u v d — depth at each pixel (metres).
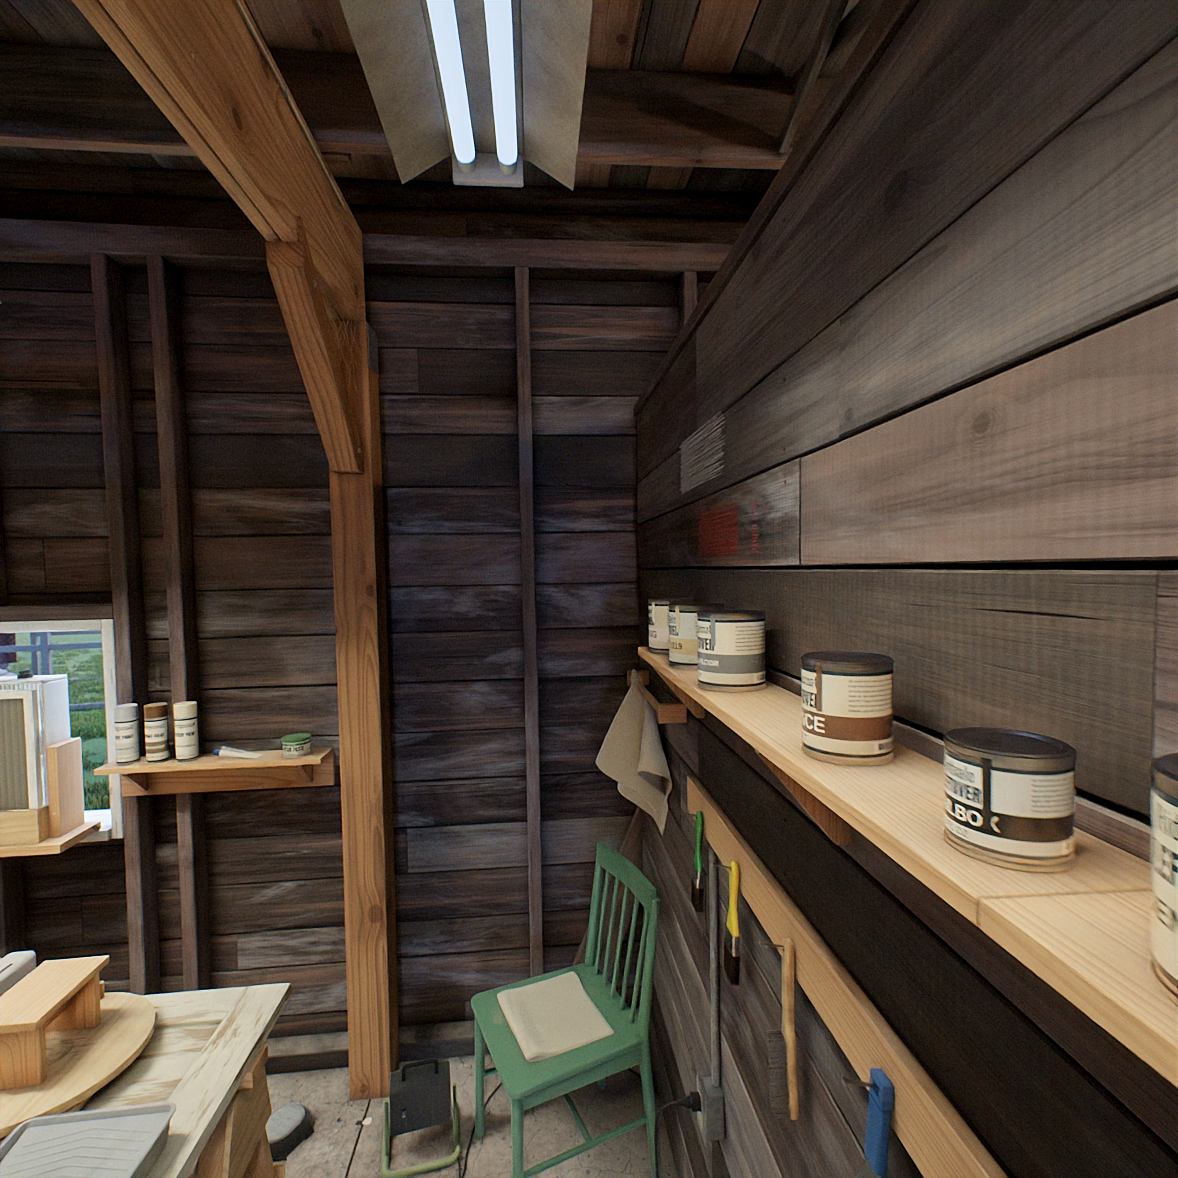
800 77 1.797
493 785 2.457
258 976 2.414
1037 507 0.498
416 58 0.758
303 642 2.371
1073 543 0.466
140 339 2.274
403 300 2.346
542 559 2.432
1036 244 0.495
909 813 0.498
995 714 0.548
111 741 2.232
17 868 2.294
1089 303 0.450
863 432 0.755
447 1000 2.481
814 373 0.878
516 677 2.448
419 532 2.390
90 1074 1.366
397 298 2.342
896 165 0.678
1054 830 0.401
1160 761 0.301
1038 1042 0.515
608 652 2.473
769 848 1.090
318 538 2.356
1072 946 0.326
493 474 2.402
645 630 2.246
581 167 2.265
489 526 2.411
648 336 2.429
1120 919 0.351
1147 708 0.415
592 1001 2.017
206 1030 1.558
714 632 0.989
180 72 1.080
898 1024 0.713
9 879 2.261
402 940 2.457
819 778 0.582
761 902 1.080
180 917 2.379
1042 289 0.490
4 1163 1.171
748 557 1.155
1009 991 0.543
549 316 2.394
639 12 1.652
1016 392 0.517
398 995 2.464
